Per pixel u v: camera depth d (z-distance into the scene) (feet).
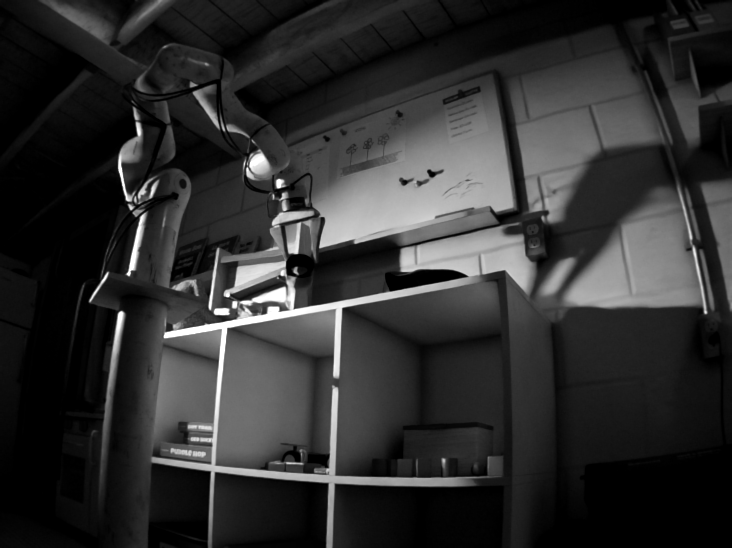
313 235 4.254
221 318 5.654
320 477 3.300
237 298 5.552
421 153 5.363
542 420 3.343
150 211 3.455
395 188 5.405
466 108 5.218
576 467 3.537
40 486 6.068
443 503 4.016
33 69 6.123
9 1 4.046
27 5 4.173
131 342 3.088
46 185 9.261
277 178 4.277
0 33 5.289
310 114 6.743
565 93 4.636
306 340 4.586
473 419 4.139
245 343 4.456
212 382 5.548
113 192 8.864
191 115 6.365
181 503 4.796
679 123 3.841
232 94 3.890
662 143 3.900
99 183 9.378
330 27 5.065
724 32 3.212
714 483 2.132
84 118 7.398
